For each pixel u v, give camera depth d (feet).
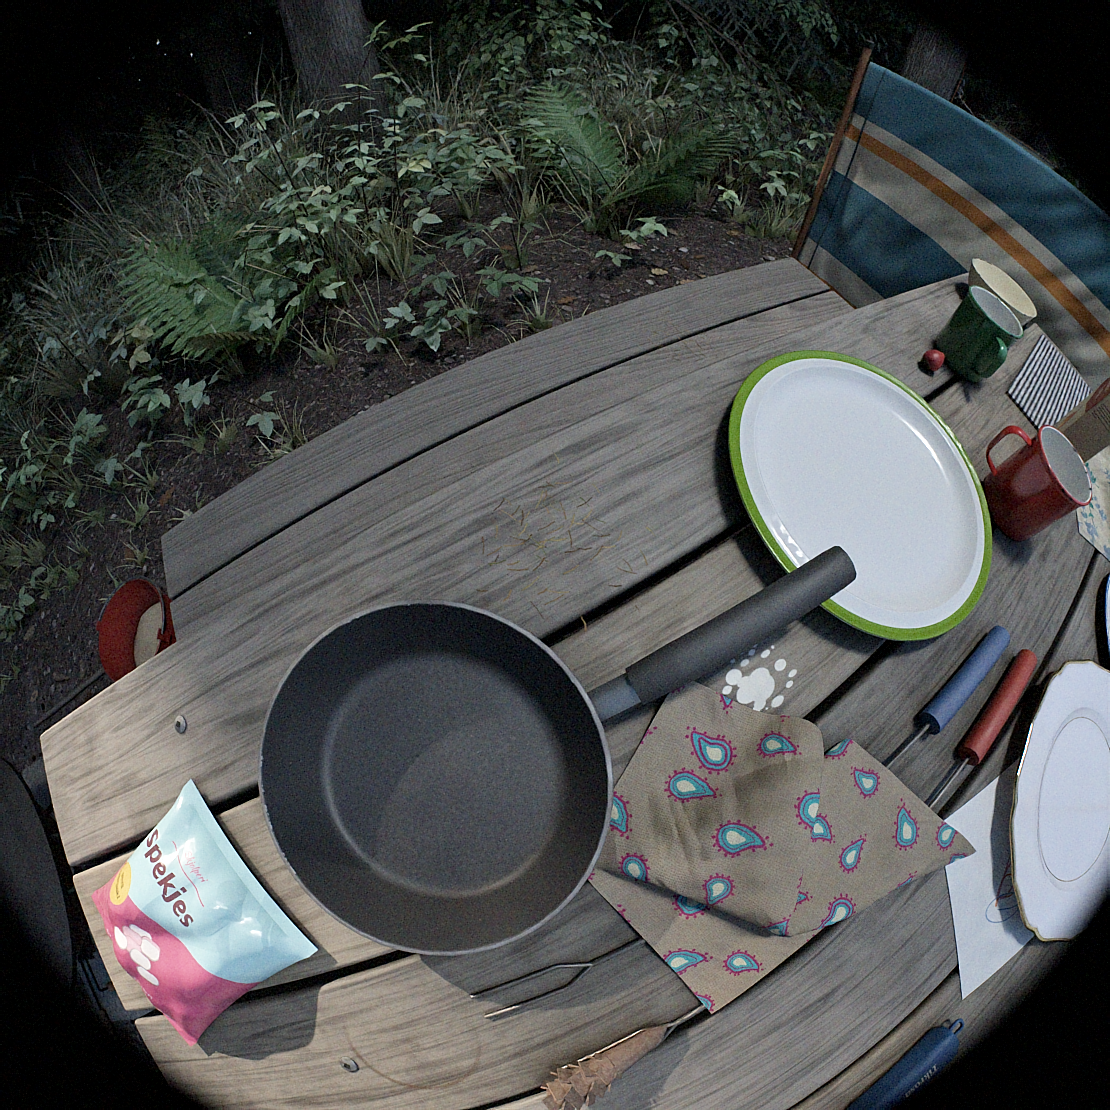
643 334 2.598
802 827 0.675
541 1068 0.599
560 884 0.690
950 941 0.626
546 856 0.777
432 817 0.831
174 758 0.858
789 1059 0.562
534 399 2.451
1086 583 0.975
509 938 0.624
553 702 0.869
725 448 1.153
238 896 0.691
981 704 0.863
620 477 1.122
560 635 1.065
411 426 2.361
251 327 3.780
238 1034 0.577
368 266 5.142
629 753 0.885
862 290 3.247
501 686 0.934
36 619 3.447
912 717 0.872
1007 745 0.810
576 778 0.820
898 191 2.330
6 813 1.460
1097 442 0.849
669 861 0.712
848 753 0.817
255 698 0.926
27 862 1.362
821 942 0.688
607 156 5.389
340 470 2.272
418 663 0.953
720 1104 0.525
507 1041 0.630
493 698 0.925
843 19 6.711
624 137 5.567
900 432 1.146
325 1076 0.556
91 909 0.655
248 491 2.247
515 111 6.126
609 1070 0.543
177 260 3.741
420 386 2.468
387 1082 0.565
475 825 0.825
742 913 0.640
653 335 2.595
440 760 0.876
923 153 1.926
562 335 2.597
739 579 1.019
